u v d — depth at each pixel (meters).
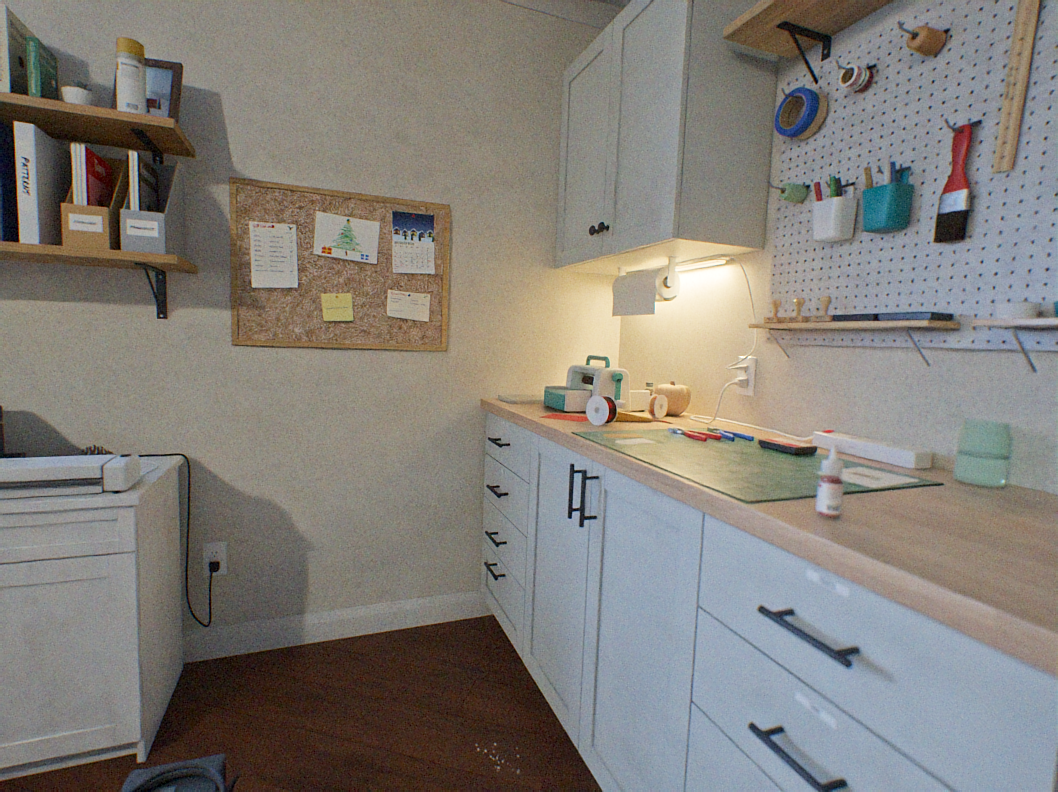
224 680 1.728
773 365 1.525
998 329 0.998
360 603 2.018
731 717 0.850
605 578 1.240
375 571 2.026
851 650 0.644
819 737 0.701
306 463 1.899
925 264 1.118
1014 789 0.505
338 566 1.975
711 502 0.858
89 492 1.290
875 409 1.245
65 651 1.296
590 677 1.291
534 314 2.154
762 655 0.791
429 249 1.966
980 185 1.025
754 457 1.136
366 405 1.953
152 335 1.695
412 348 1.975
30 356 1.591
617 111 1.707
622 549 1.171
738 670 0.836
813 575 0.709
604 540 1.245
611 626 1.215
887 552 0.630
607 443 1.231
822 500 0.749
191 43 1.656
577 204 1.987
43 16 1.525
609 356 2.297
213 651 1.838
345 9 1.799
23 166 1.339
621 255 1.747
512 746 1.494
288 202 1.785
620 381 1.740
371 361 1.944
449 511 2.108
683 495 0.924
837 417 1.337
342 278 1.869
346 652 1.905
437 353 2.028
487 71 1.990
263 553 1.878
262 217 1.762
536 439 1.614
